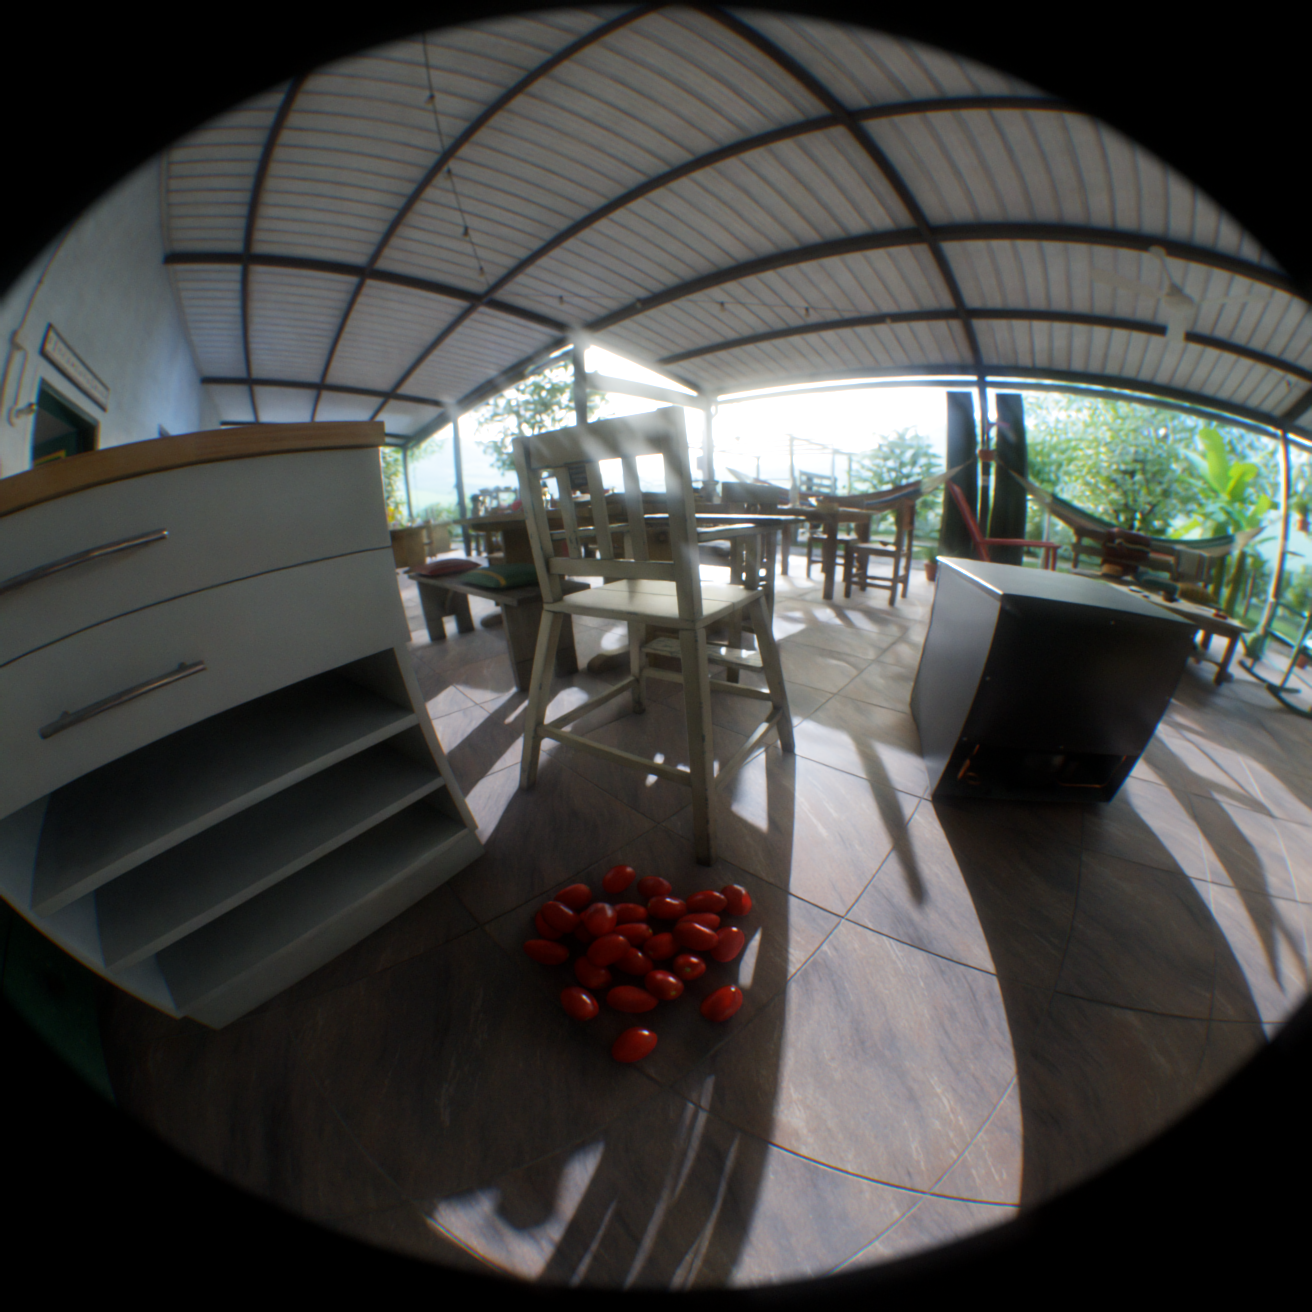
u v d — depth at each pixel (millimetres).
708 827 730
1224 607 2447
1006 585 708
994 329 1969
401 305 2515
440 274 2105
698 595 663
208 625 297
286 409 4766
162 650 252
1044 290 1197
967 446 3301
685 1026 401
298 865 409
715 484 1910
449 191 1036
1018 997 308
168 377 1587
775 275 2136
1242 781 466
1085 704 622
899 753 1073
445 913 606
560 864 759
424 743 620
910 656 1786
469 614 2359
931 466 5719
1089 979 268
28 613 103
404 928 553
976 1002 333
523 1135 184
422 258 1806
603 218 1550
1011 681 685
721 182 1094
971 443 3245
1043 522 6643
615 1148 176
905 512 2567
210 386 3014
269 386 3696
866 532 3176
